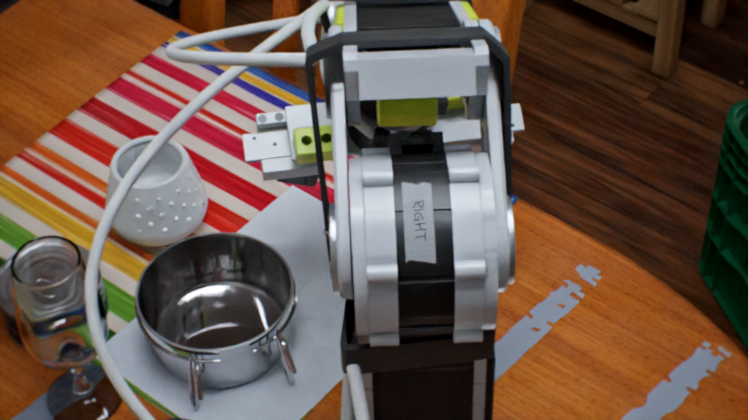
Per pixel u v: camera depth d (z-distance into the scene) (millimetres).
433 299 652
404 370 740
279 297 1170
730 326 2112
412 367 705
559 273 1196
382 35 672
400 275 646
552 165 2355
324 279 1197
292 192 1267
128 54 1407
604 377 1120
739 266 2067
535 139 2399
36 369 1139
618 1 2464
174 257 1158
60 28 1439
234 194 1268
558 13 2629
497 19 1224
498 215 665
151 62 1396
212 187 1275
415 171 661
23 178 1289
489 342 701
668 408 1097
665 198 2297
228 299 1182
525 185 2325
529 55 2548
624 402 1103
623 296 1177
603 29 2594
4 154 1313
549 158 2367
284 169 1066
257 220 1245
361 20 763
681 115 2432
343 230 664
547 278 1193
